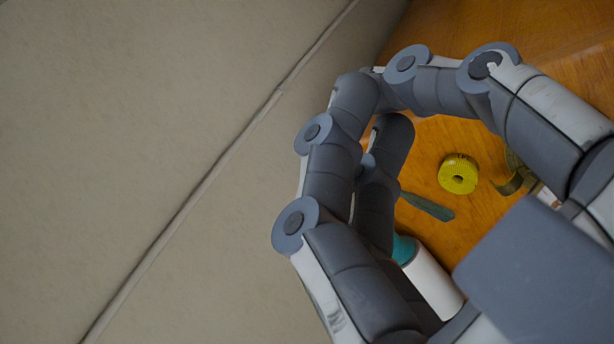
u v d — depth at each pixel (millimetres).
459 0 619
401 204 472
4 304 277
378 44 722
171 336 364
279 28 564
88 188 349
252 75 510
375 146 156
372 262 104
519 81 105
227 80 483
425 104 141
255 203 466
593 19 327
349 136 142
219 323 400
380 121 161
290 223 121
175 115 426
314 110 568
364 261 103
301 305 471
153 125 407
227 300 412
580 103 92
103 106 376
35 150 324
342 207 125
